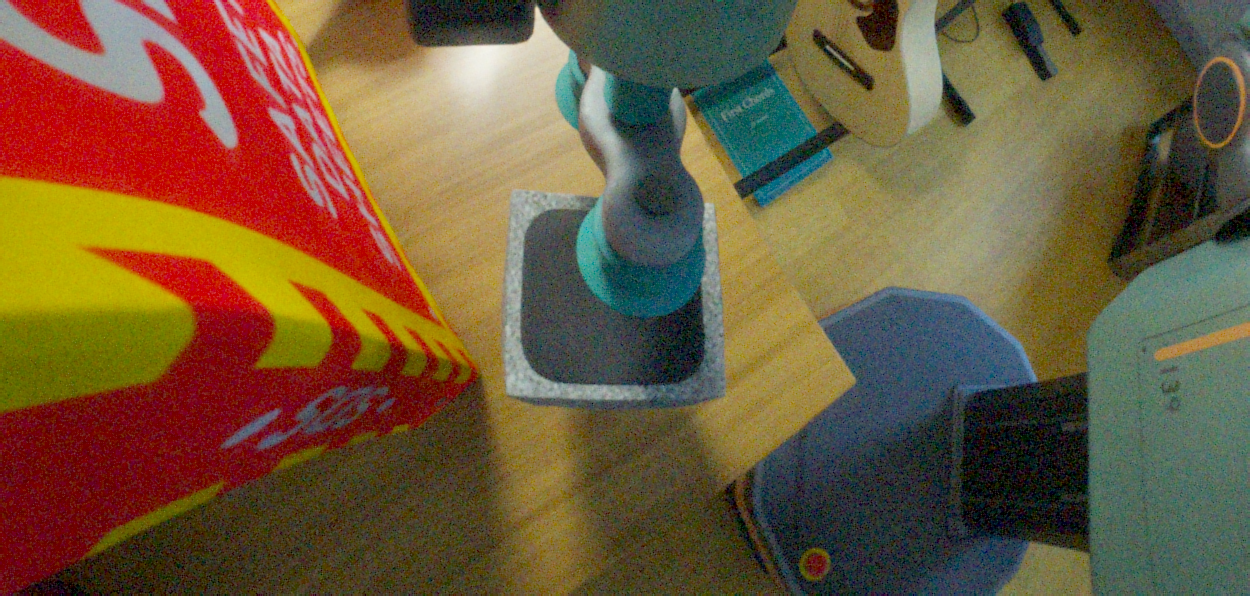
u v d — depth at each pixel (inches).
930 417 32.15
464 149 12.87
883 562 26.48
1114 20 78.26
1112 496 12.87
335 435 5.78
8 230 2.23
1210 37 79.01
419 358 6.52
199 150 3.69
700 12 3.26
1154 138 68.71
